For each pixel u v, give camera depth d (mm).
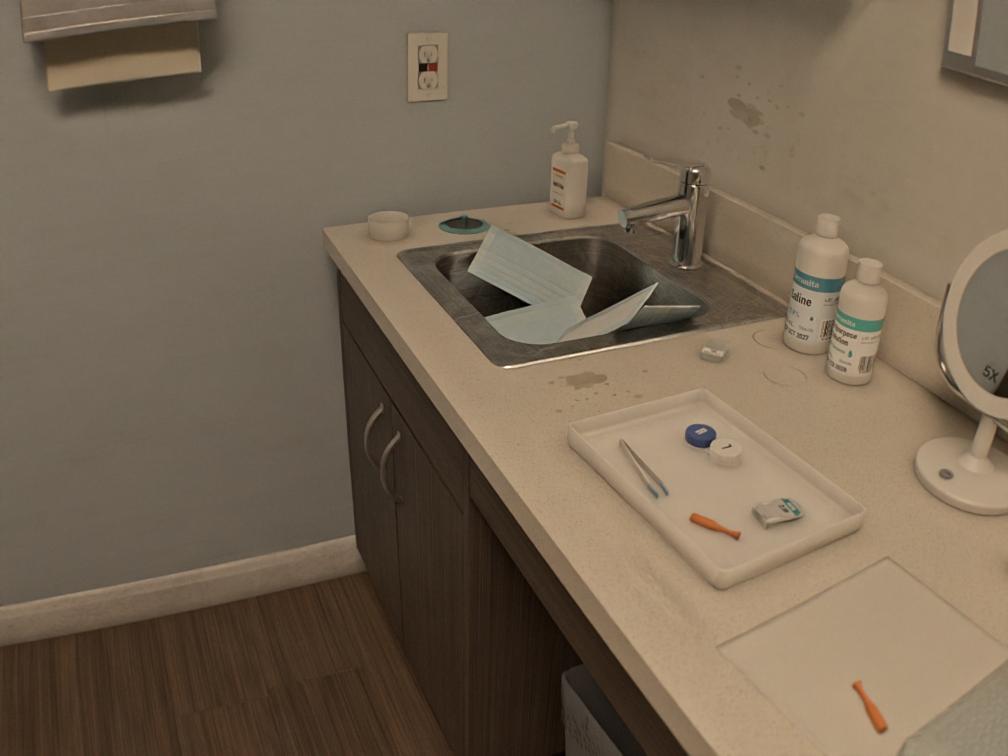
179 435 1486
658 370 972
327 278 1476
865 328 915
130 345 1378
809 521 722
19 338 1289
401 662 1553
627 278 1323
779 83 1116
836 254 956
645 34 1389
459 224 1399
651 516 716
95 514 1480
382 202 1456
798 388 942
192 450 1509
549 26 1434
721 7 1194
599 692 1158
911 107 913
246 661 1532
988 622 604
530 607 1081
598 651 704
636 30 1411
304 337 1506
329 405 1586
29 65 1120
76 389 1368
